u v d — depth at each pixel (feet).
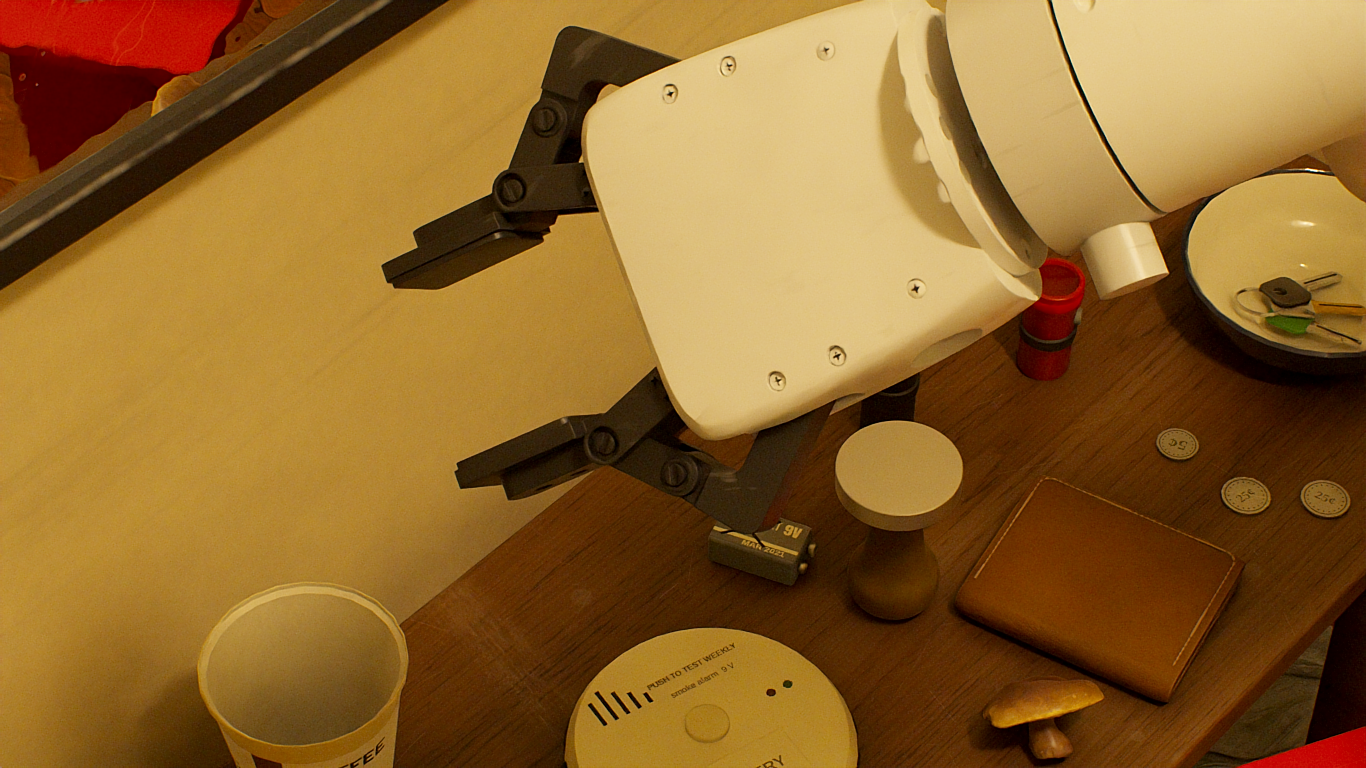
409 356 4.391
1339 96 2.288
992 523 4.633
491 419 4.670
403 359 4.383
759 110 2.475
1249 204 5.016
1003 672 4.427
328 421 4.314
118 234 3.725
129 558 4.107
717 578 4.548
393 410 4.435
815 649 4.453
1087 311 4.966
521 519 4.914
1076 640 4.401
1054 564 4.500
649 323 2.529
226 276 3.943
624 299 4.799
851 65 2.443
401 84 4.023
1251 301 4.955
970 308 2.431
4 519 3.846
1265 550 4.601
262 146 3.858
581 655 4.440
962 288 2.417
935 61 2.435
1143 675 4.361
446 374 4.497
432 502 4.662
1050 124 2.332
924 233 2.417
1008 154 2.349
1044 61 2.328
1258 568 4.575
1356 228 5.019
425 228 2.661
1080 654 4.396
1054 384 4.846
